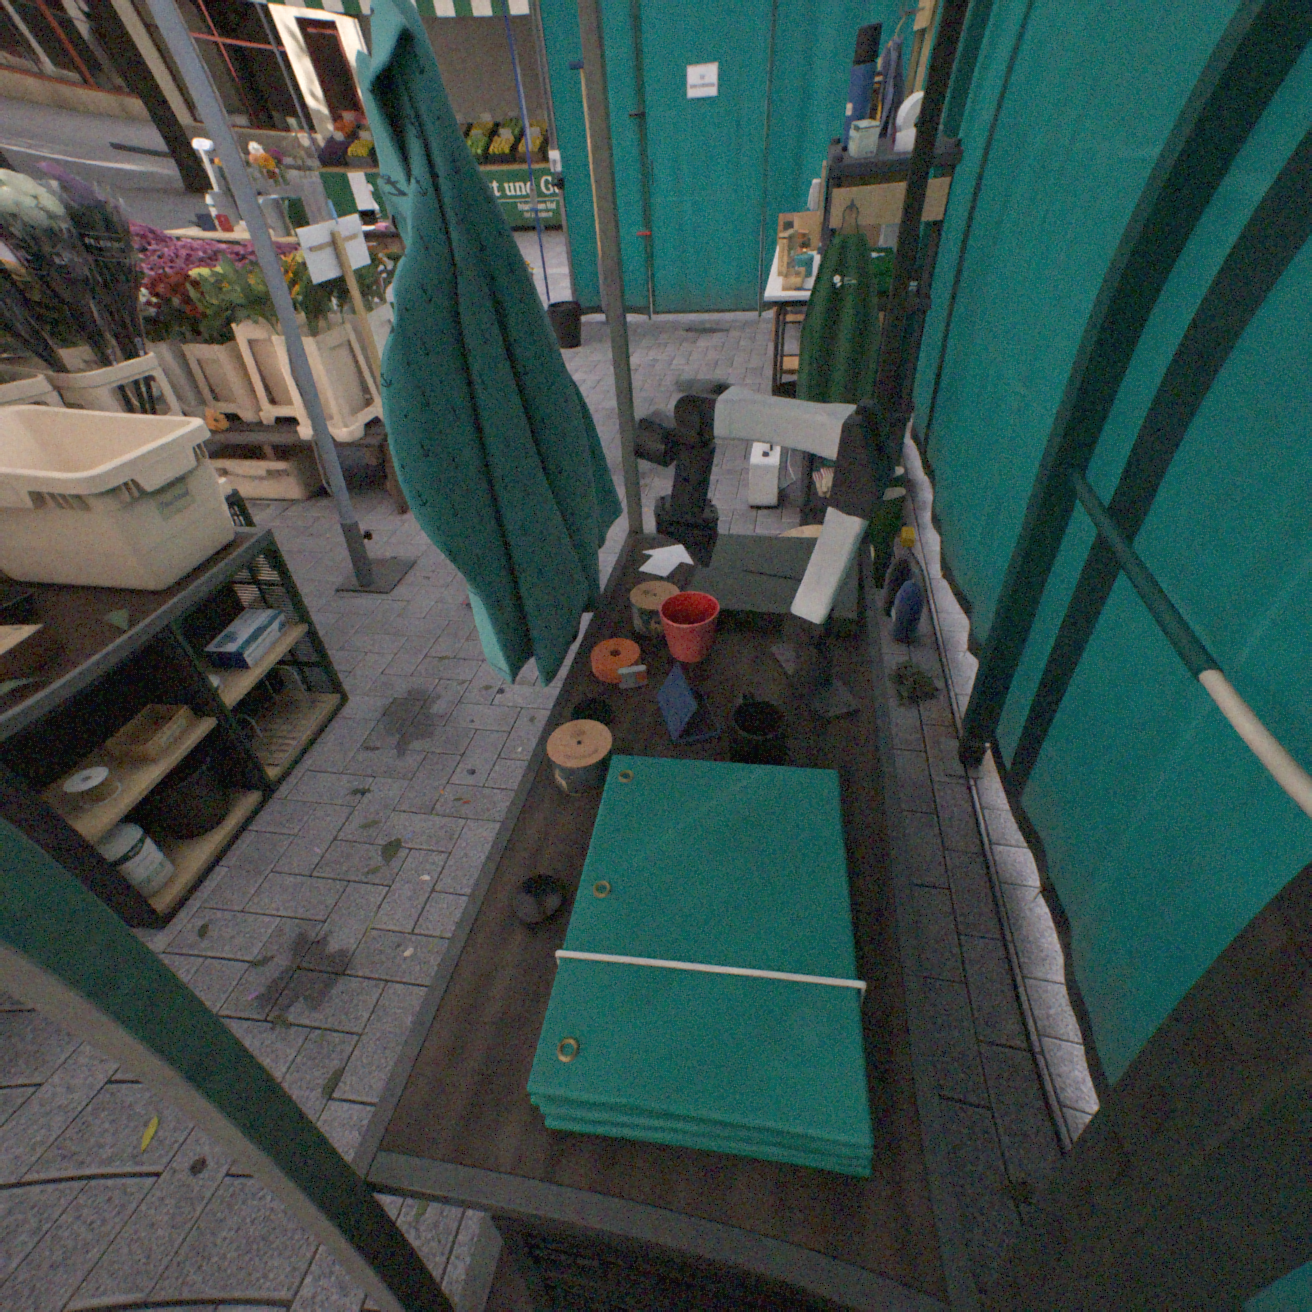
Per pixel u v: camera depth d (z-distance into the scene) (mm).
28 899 357
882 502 2401
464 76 11555
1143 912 1132
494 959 839
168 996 434
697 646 1221
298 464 3412
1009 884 1639
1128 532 1248
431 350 880
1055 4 2282
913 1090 707
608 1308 922
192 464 1675
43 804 1421
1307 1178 254
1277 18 1046
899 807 973
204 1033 463
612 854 841
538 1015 785
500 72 11427
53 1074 1494
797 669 1166
